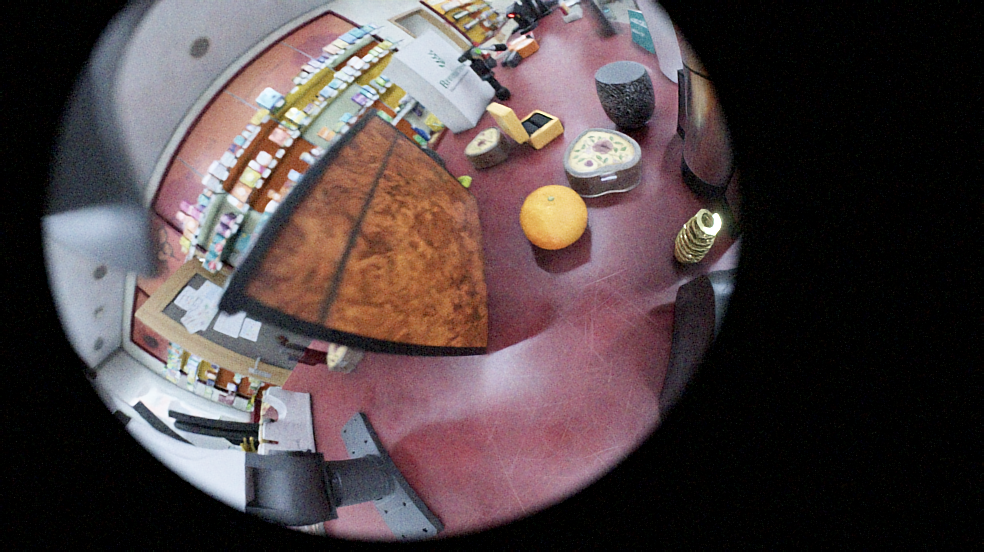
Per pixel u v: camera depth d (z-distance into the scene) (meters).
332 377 0.247
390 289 0.095
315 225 0.086
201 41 0.481
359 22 1.391
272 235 0.067
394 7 1.492
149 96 0.398
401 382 0.155
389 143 0.168
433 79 0.319
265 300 0.056
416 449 0.074
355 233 0.099
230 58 0.911
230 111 1.123
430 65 0.309
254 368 0.785
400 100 1.608
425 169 0.189
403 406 0.127
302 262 0.073
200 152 1.065
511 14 0.377
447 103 0.355
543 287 0.116
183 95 0.727
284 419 0.157
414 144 0.204
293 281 0.067
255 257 0.058
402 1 1.507
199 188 1.110
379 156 0.147
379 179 0.133
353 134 0.134
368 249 0.099
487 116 0.355
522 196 0.186
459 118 0.384
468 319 0.123
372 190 0.123
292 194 0.081
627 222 0.072
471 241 0.182
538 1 0.298
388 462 0.066
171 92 0.582
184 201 0.907
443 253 0.141
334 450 0.107
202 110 0.962
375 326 0.079
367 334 0.074
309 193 0.091
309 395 0.245
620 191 0.082
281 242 0.071
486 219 0.217
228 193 1.242
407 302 0.098
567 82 0.175
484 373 0.105
